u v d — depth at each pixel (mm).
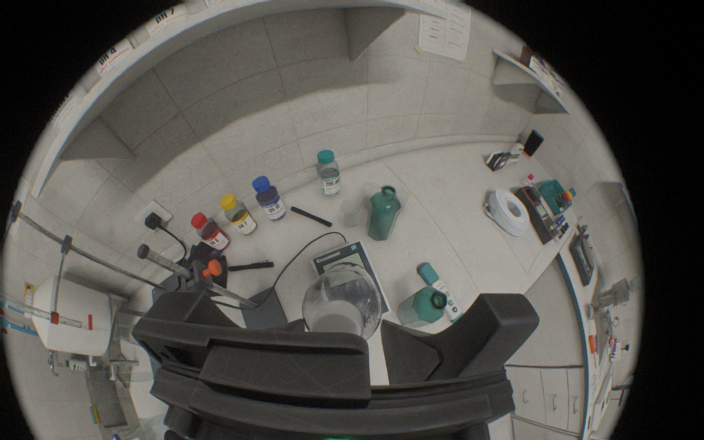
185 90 167
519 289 393
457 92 309
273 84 242
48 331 127
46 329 121
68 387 333
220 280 494
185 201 410
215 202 470
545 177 475
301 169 504
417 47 169
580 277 338
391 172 531
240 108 267
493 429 930
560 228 377
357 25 112
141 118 158
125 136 164
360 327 103
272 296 458
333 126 399
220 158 359
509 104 301
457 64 196
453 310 389
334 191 503
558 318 466
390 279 450
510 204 422
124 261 426
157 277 544
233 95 231
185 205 420
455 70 222
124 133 156
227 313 477
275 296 457
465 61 172
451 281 429
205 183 398
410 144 518
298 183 535
